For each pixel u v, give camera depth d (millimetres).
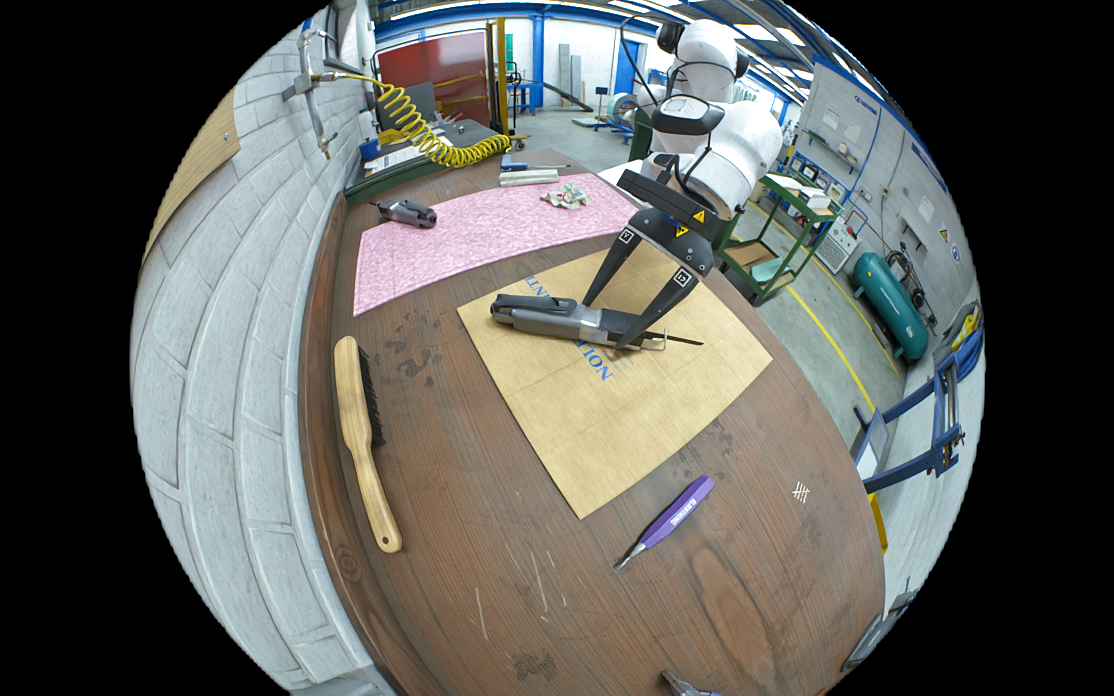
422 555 247
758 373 372
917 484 506
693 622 207
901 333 1382
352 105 799
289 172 293
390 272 461
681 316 420
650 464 308
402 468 298
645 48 4028
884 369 1478
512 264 472
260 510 129
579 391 353
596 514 283
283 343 269
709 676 153
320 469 237
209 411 105
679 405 346
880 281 1504
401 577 229
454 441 320
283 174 270
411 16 1550
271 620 56
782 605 194
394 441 314
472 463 308
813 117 1402
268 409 202
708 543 260
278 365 246
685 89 456
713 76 239
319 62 252
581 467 306
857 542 212
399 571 233
